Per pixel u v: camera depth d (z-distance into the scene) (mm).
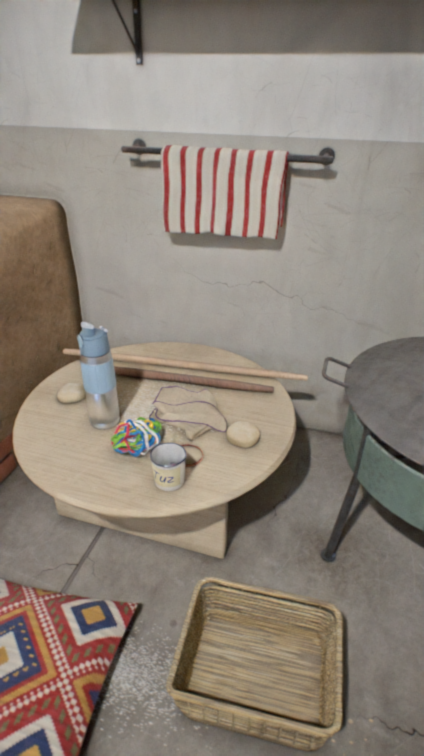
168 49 1192
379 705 934
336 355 1487
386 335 1405
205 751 868
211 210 1294
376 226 1260
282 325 1489
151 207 1418
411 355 1127
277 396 1294
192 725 903
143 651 1017
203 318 1561
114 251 1531
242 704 927
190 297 1535
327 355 1496
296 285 1409
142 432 1088
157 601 1113
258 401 1274
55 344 1574
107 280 1595
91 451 1101
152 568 1187
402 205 1216
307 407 1619
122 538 1263
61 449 1106
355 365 1145
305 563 1203
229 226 1294
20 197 1509
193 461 1076
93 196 1455
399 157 1164
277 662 993
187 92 1229
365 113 1138
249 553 1227
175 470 966
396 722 909
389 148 1160
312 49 1105
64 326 1607
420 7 1012
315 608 996
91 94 1303
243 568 1189
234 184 1242
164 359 1410
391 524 1309
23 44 1288
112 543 1249
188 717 903
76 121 1353
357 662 1001
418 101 1096
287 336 1504
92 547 1243
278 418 1212
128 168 1378
